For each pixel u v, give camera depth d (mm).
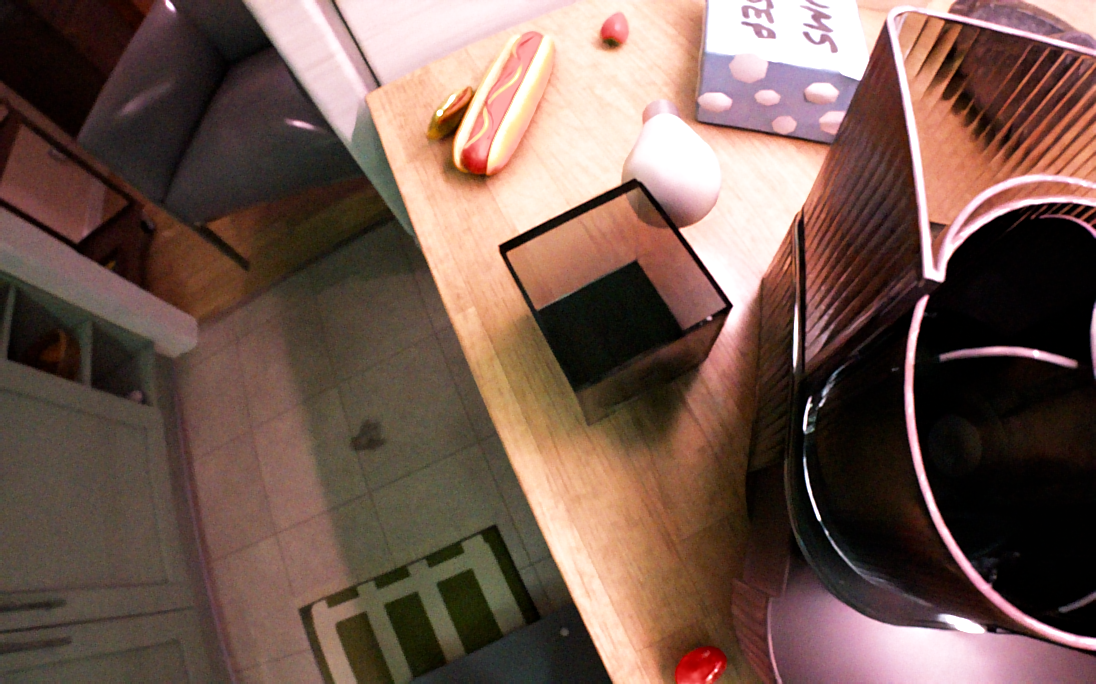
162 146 1071
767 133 310
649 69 348
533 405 270
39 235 920
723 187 299
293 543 1174
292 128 1074
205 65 1156
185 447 1336
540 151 333
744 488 235
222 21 1137
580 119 339
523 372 277
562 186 319
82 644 684
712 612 216
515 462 260
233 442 1312
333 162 1131
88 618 726
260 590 1139
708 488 238
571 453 257
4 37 1298
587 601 228
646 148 250
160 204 1145
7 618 572
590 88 350
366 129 445
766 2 270
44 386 863
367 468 1218
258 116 1087
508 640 1000
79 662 663
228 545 1199
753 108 290
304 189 1227
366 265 1447
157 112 1033
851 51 245
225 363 1418
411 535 1138
